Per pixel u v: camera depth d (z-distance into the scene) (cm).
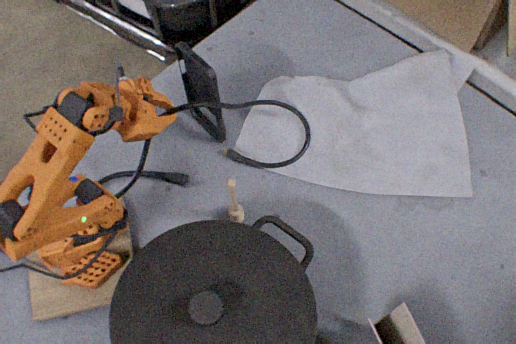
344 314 64.2
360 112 78.1
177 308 53.2
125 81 55.0
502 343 61.0
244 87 83.2
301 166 75.3
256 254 57.1
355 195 72.8
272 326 52.4
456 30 82.5
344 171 74.7
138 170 67.2
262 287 54.6
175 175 73.9
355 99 80.5
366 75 82.7
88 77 182.2
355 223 70.6
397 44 87.6
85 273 65.3
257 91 82.7
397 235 69.5
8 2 207.9
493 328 62.1
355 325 63.4
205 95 72.2
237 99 82.0
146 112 55.3
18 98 178.6
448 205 71.6
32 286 65.4
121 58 186.3
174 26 168.1
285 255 57.6
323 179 74.1
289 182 74.2
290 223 70.9
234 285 54.5
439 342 61.7
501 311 63.2
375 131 78.1
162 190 74.0
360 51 86.8
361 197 72.7
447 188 72.6
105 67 184.3
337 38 88.4
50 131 48.1
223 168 75.6
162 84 84.1
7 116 174.5
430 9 84.2
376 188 73.1
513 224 69.6
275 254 57.4
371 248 68.7
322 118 76.7
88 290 65.2
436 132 77.6
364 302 64.9
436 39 88.2
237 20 91.3
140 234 70.6
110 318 54.3
